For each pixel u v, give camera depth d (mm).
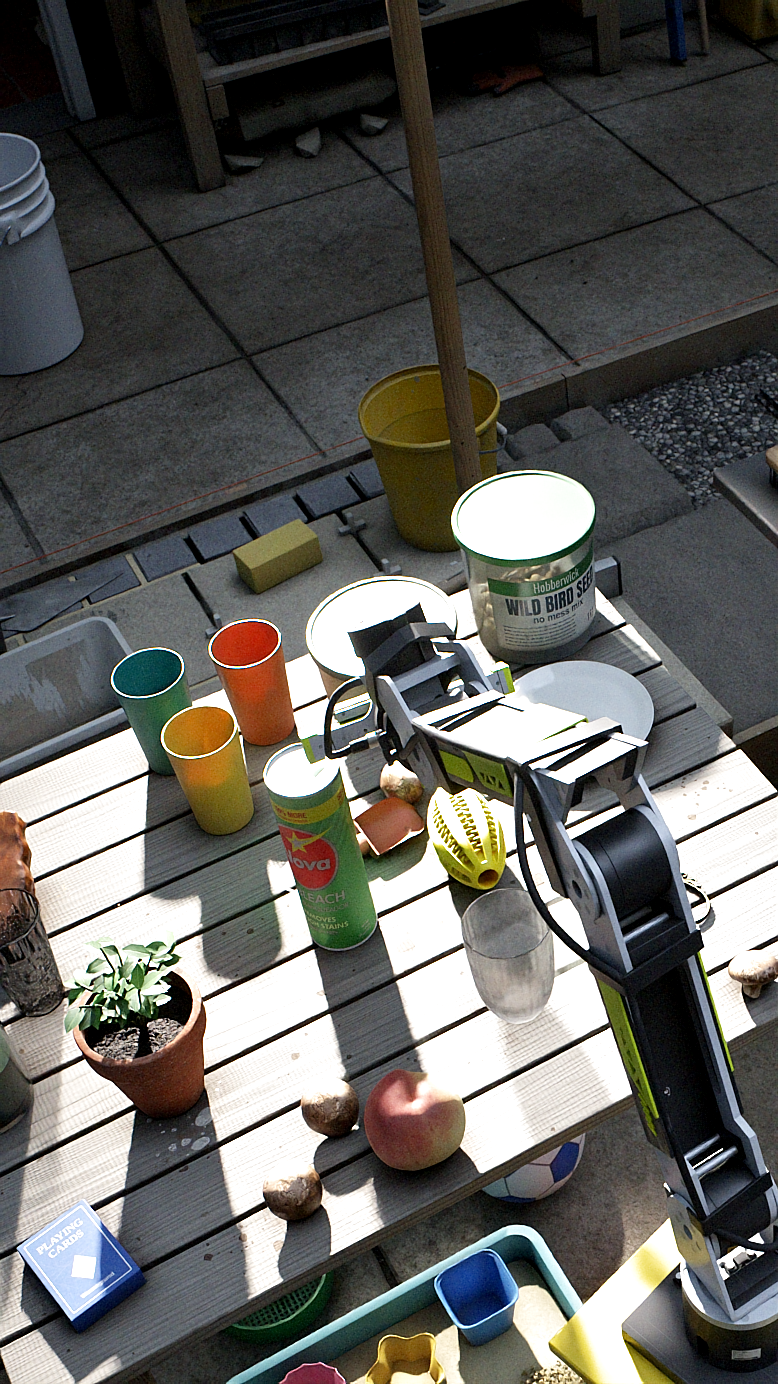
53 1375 1246
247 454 3247
